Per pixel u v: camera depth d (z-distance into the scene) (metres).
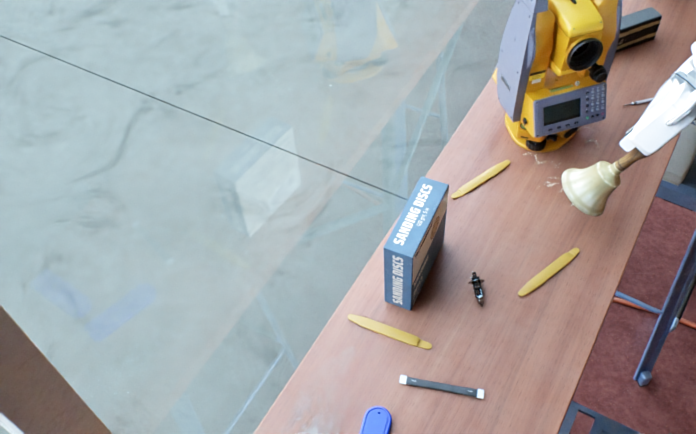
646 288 2.220
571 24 0.975
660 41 1.326
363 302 1.009
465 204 1.110
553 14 0.986
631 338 2.116
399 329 0.979
